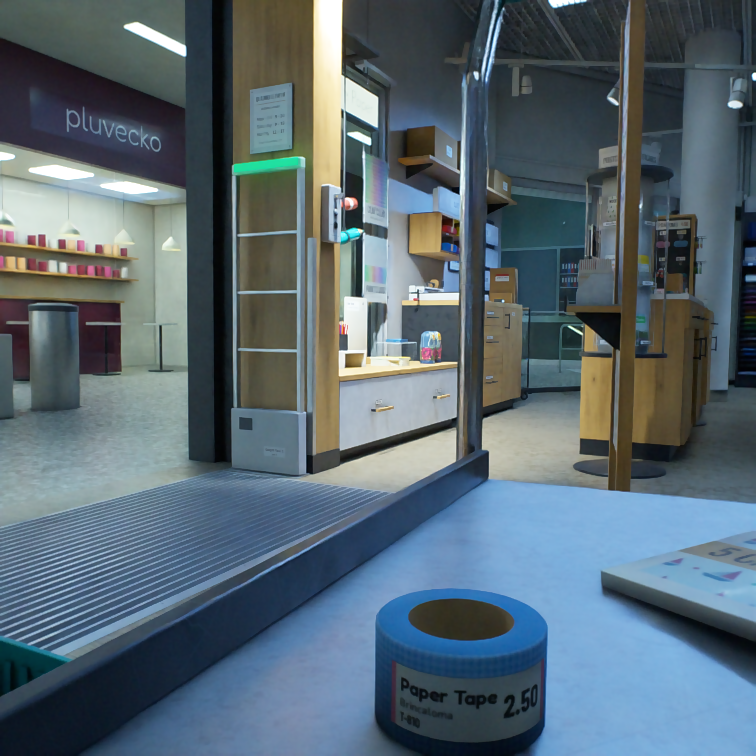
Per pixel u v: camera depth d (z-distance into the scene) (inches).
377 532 14.73
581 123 308.79
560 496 20.05
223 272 142.80
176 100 402.99
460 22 251.07
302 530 95.83
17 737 6.99
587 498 19.83
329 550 12.84
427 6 226.10
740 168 355.75
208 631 9.72
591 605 12.12
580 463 142.60
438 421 186.40
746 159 356.87
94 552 85.55
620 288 90.91
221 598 9.99
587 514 18.11
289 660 10.03
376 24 196.96
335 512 105.23
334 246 136.84
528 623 8.47
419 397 175.08
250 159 135.51
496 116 288.76
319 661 10.01
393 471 136.72
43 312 227.52
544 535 16.24
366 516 14.33
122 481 125.62
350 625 11.23
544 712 8.30
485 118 22.07
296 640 10.67
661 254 207.02
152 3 281.04
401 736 7.97
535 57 294.37
